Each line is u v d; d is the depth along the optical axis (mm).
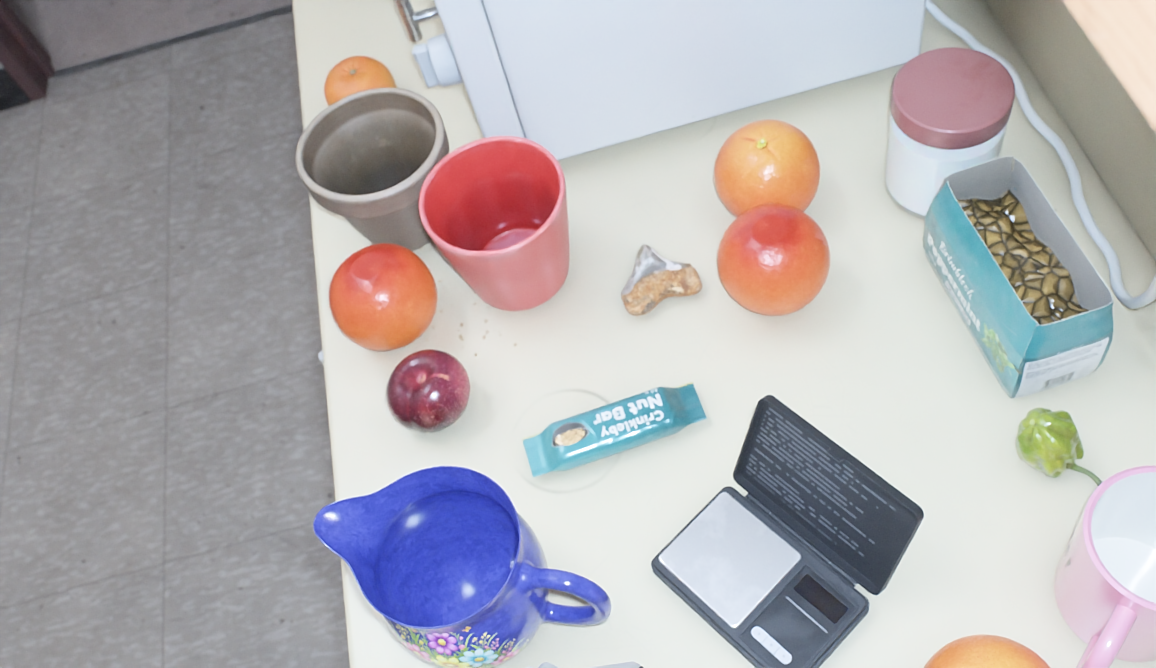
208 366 1987
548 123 837
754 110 887
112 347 2049
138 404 1966
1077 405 703
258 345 1994
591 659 666
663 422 724
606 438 724
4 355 2082
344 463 770
